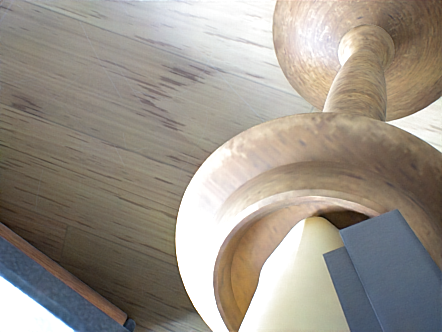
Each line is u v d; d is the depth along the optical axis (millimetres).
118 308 268
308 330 63
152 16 224
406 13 192
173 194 248
